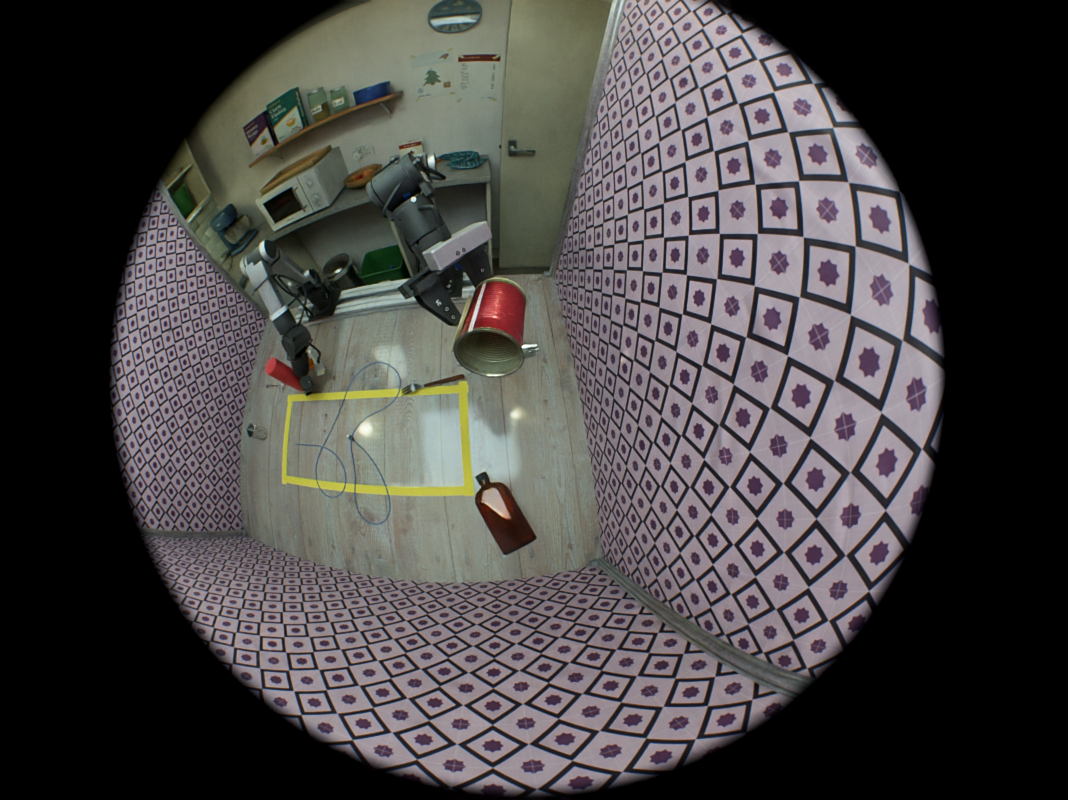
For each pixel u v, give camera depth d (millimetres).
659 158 221
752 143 87
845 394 71
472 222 1552
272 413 569
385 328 726
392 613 295
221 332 421
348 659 124
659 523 316
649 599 288
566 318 768
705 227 194
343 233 1293
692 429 260
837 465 71
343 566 443
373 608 295
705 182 168
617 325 444
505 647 231
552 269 817
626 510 429
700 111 117
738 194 134
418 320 747
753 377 168
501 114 832
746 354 175
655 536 321
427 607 345
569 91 637
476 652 215
